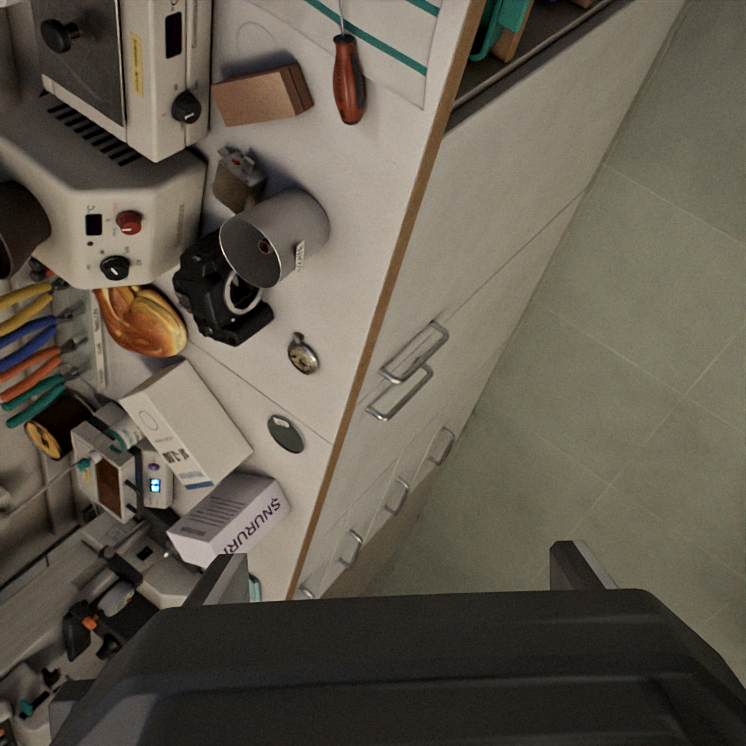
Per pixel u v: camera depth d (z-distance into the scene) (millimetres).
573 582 196
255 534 1240
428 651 140
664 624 148
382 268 873
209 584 198
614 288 1838
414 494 2281
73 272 932
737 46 1436
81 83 834
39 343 1231
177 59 793
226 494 1274
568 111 1151
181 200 926
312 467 1186
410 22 690
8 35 1002
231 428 1235
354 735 124
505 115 932
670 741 122
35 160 854
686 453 1991
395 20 697
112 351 1327
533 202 1308
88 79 824
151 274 974
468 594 159
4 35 997
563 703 130
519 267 1534
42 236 895
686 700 139
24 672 1498
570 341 1994
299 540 1337
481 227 1135
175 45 779
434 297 1150
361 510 1684
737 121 1502
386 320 1023
